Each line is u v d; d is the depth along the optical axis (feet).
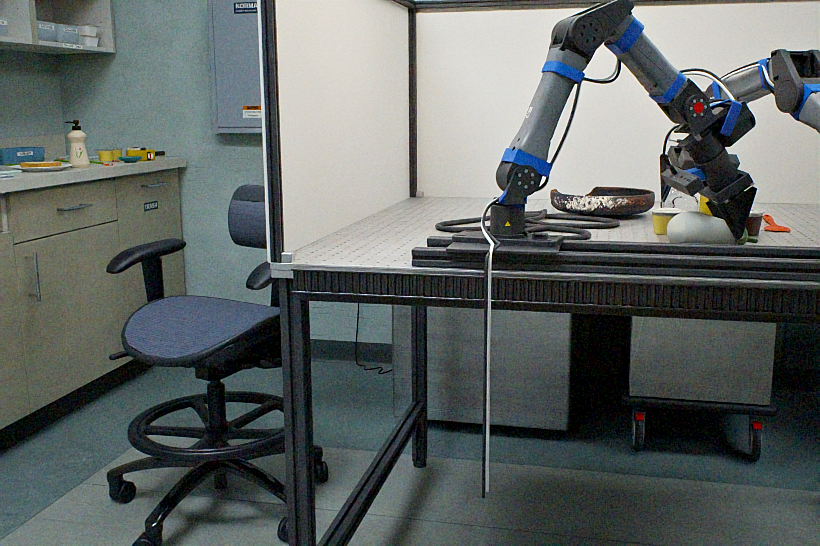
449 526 7.584
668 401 9.003
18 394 9.180
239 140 12.144
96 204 10.433
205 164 12.337
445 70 8.138
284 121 5.072
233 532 7.499
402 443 7.824
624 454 9.119
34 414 9.801
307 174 5.498
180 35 12.048
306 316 5.086
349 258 5.060
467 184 8.301
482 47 8.020
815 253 4.698
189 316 7.524
